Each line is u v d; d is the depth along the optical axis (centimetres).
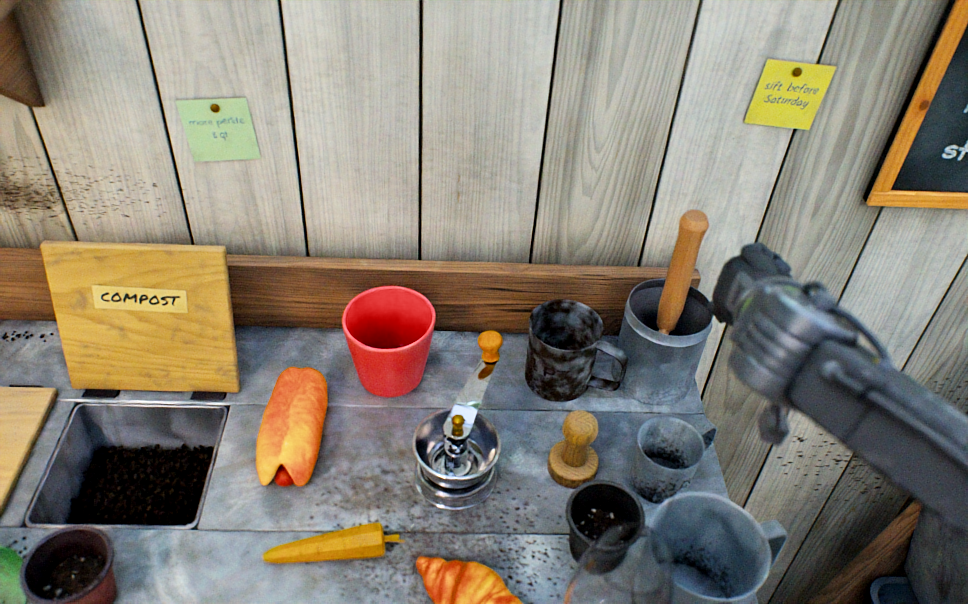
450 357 104.1
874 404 51.9
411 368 95.1
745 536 76.4
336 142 93.2
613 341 107.8
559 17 85.1
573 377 96.6
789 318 55.8
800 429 129.2
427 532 85.7
